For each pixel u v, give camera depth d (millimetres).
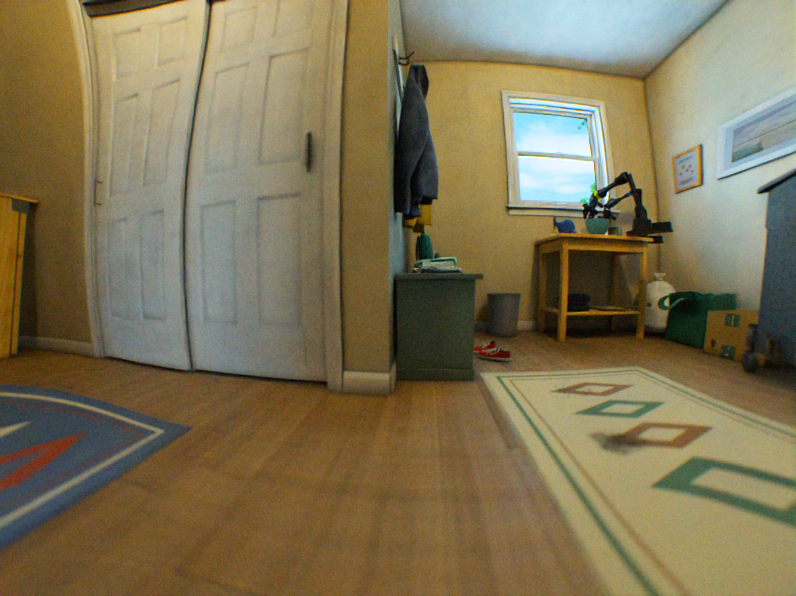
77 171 1180
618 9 1426
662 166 1939
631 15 1456
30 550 316
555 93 2101
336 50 968
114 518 357
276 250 1138
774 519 348
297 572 322
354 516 460
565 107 2164
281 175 1107
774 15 1244
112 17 1101
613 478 479
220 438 690
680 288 1852
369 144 1002
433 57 2134
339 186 1020
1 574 295
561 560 320
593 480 489
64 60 1132
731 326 1097
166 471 504
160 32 1086
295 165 1097
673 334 1595
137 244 1180
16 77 1174
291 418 848
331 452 675
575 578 288
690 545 310
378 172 1007
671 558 296
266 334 1170
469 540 393
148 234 1168
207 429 728
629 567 289
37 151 1204
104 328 1257
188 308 1207
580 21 1534
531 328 2295
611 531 348
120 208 1179
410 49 2037
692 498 382
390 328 1097
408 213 1252
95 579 280
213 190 1146
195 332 1213
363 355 1069
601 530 355
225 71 1106
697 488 401
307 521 438
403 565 348
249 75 1085
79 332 1268
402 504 495
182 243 1169
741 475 423
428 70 2207
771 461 457
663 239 2038
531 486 516
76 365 1086
